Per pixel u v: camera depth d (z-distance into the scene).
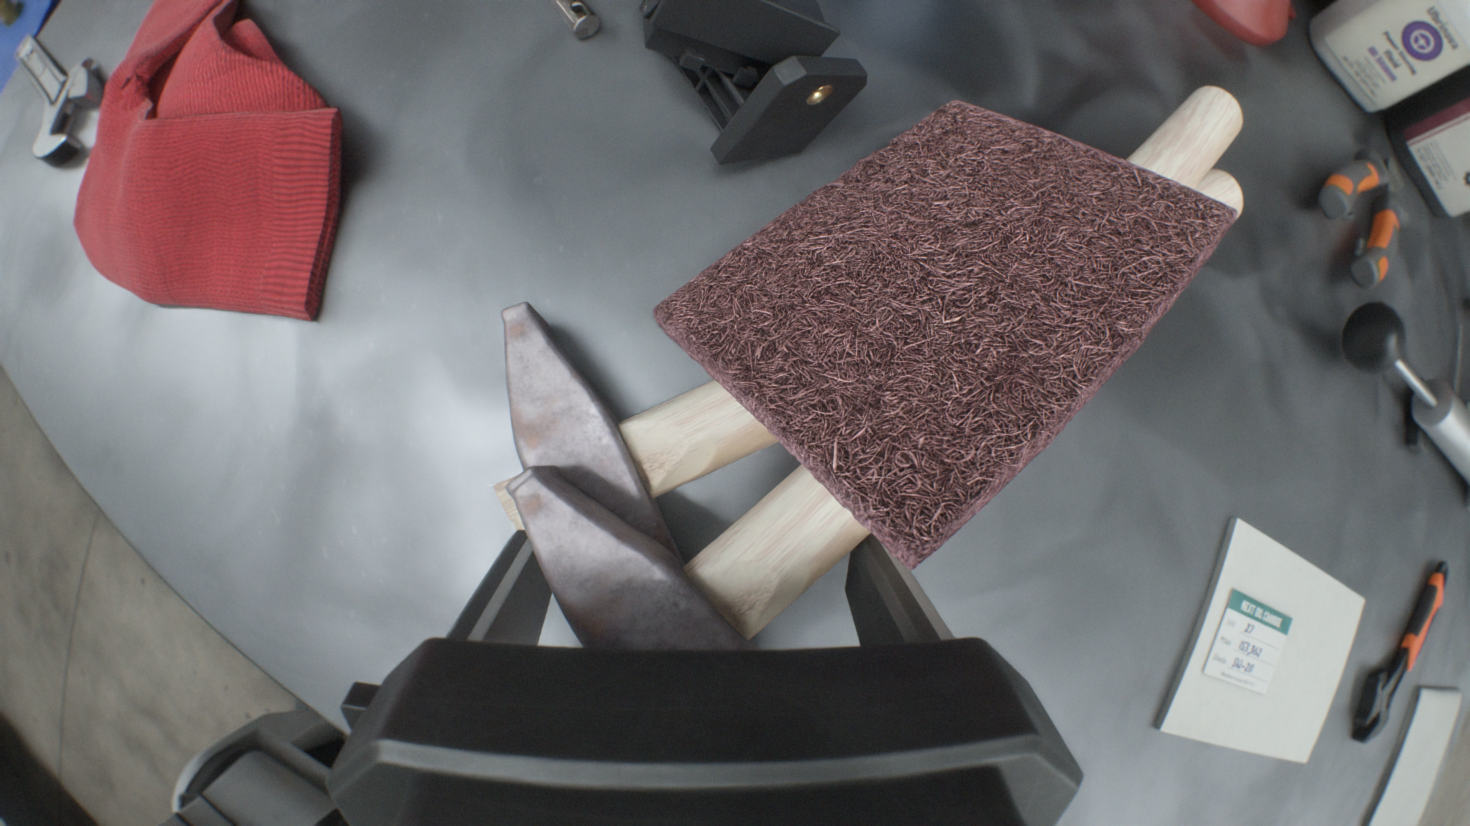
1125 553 0.205
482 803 0.058
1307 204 0.243
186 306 0.172
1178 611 0.205
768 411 0.152
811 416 0.145
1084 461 0.206
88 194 0.153
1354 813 0.212
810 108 0.172
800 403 0.148
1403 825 0.214
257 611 0.165
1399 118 0.259
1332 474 0.226
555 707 0.072
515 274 0.189
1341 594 0.216
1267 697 0.204
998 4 0.227
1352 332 0.219
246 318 0.175
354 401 0.178
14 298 0.155
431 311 0.184
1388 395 0.240
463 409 0.183
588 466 0.157
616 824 0.059
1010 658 0.195
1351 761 0.214
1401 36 0.195
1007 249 0.158
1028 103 0.221
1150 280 0.137
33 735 0.741
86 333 0.163
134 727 0.839
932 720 0.073
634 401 0.189
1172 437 0.213
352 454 0.176
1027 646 0.196
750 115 0.164
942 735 0.070
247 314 0.175
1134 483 0.208
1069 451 0.206
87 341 0.162
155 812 0.810
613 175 0.197
